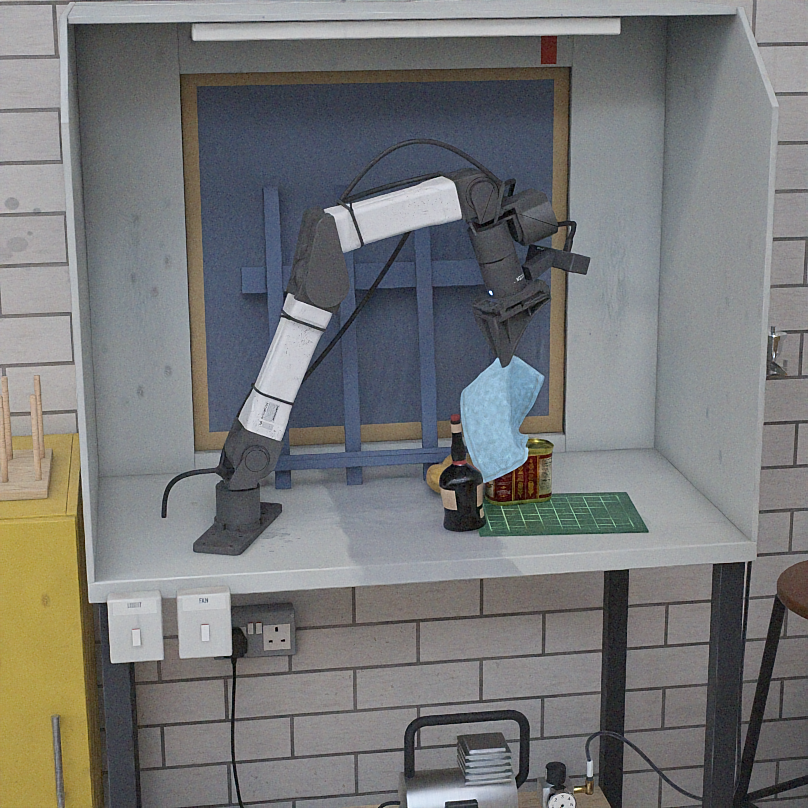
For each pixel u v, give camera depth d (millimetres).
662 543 2410
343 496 2618
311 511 2552
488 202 2409
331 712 3181
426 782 2645
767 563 3242
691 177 2596
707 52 2498
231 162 2637
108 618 2267
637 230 2751
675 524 2487
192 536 2450
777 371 2407
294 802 3217
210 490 2650
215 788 3184
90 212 2609
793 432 3181
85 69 2553
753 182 2338
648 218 2749
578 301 2766
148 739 3138
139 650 2282
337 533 2458
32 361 2925
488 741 2663
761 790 3082
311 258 2353
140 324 2665
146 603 2266
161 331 2673
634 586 3211
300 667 3148
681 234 2657
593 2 2542
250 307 2700
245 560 2356
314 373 2744
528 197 2446
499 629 3191
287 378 2409
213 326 2699
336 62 2608
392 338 2749
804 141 3039
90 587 2280
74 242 2160
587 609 3208
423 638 3172
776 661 3300
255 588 2317
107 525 2497
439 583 3148
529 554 2371
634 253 2760
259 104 2621
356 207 2384
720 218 2477
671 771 3326
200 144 2622
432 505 2575
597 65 2672
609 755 3116
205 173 2635
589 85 2678
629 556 2391
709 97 2498
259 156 2641
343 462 2647
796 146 3039
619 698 3089
